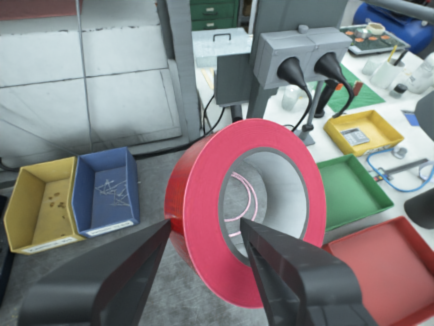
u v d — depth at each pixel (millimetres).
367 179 490
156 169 503
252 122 143
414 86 831
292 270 69
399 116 676
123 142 546
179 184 124
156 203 450
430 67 766
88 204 421
